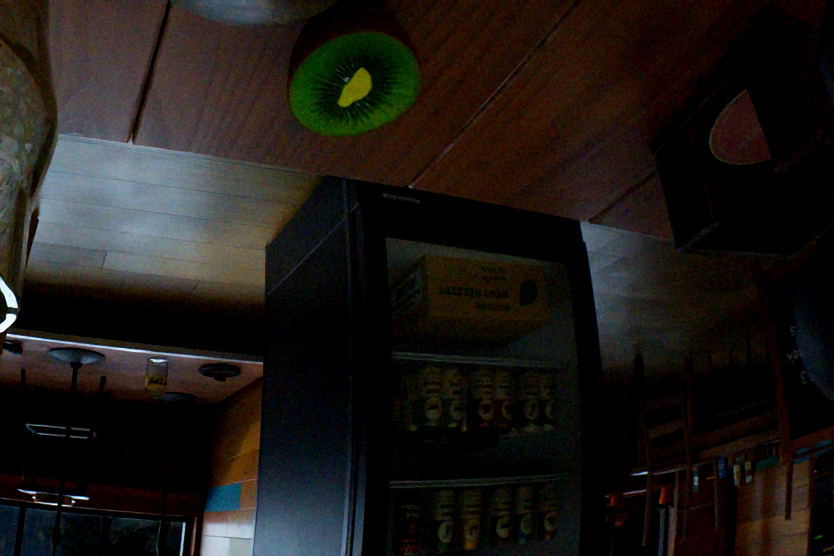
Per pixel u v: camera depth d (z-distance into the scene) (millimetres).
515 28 229
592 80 243
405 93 230
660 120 252
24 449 3400
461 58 254
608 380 3710
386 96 234
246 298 2772
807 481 2678
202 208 2083
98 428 3729
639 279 2144
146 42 281
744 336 2689
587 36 221
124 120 338
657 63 219
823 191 190
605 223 356
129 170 1924
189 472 3997
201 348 2935
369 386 1328
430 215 1501
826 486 2297
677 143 244
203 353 2911
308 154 343
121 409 4137
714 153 243
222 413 3868
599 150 289
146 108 326
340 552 1275
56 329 2937
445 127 301
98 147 1831
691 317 2474
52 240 2443
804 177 208
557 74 247
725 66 198
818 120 135
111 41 284
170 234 2283
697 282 2089
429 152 323
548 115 274
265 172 1839
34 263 2671
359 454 1305
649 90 236
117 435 4072
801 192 211
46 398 4141
